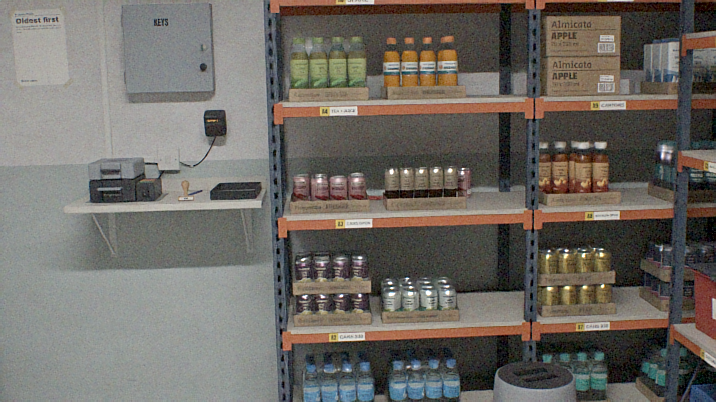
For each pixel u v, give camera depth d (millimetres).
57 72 3124
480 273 3358
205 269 3285
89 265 3253
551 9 3159
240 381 3369
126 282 3274
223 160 3219
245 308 3321
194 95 3172
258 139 3215
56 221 3217
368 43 3181
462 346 3404
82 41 3113
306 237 3289
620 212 2874
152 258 3265
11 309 3263
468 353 3411
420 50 3198
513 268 3363
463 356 3411
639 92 3203
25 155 3168
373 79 3205
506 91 3226
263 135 3213
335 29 3165
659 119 3301
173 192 3170
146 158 3184
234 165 3225
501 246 3295
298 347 3361
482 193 3239
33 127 3153
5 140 3154
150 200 2942
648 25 3236
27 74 3118
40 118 3149
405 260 3330
